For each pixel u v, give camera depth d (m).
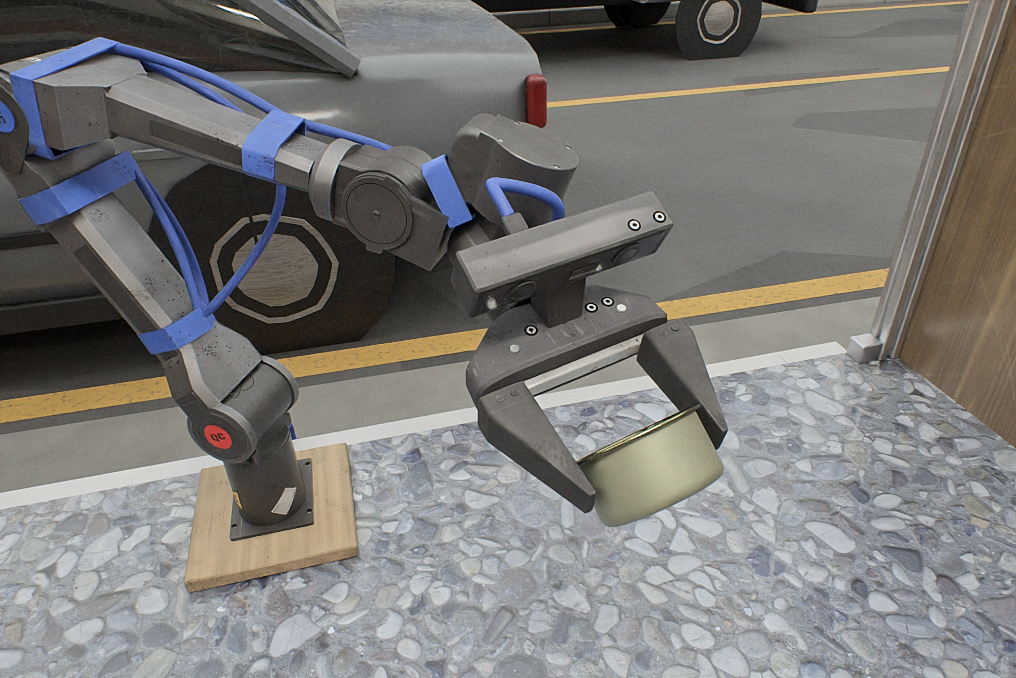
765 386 0.881
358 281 2.295
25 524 0.717
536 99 2.209
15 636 0.610
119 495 0.749
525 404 0.386
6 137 0.494
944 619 0.603
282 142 0.474
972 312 0.804
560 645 0.591
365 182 0.454
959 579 0.637
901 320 0.897
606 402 0.862
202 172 2.002
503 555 0.671
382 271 2.297
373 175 0.452
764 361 0.932
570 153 0.447
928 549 0.665
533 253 0.370
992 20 0.699
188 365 0.589
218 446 0.618
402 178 0.457
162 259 0.593
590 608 0.620
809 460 0.769
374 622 0.613
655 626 0.604
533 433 0.375
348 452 0.797
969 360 0.819
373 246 0.479
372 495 0.740
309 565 0.662
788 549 0.669
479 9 2.878
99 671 0.581
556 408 0.854
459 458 0.784
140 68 0.511
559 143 0.453
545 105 2.230
